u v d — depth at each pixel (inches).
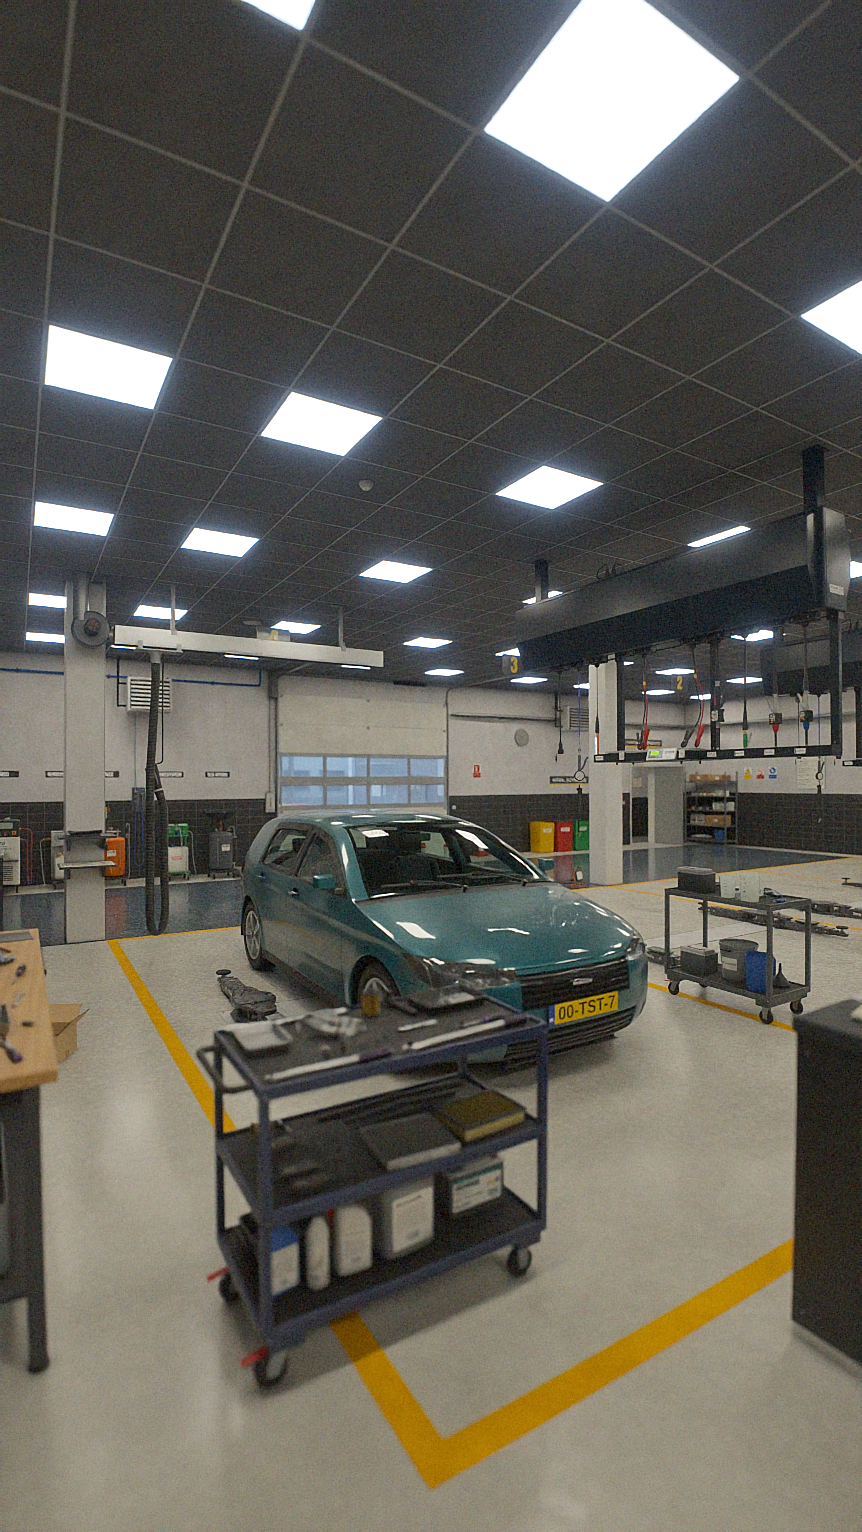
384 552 258.84
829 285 116.20
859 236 105.02
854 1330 75.26
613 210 101.08
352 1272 82.79
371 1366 78.23
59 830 459.46
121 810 479.33
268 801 529.84
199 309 123.05
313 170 94.20
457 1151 86.79
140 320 125.71
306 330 129.49
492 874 197.24
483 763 636.29
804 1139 80.87
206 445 174.49
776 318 125.26
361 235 106.22
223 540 243.71
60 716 460.50
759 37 75.56
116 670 478.50
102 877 294.58
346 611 349.15
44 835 454.87
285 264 112.28
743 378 144.86
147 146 89.70
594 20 73.97
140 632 289.25
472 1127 89.51
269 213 101.66
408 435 170.34
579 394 151.82
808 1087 80.57
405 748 591.49
